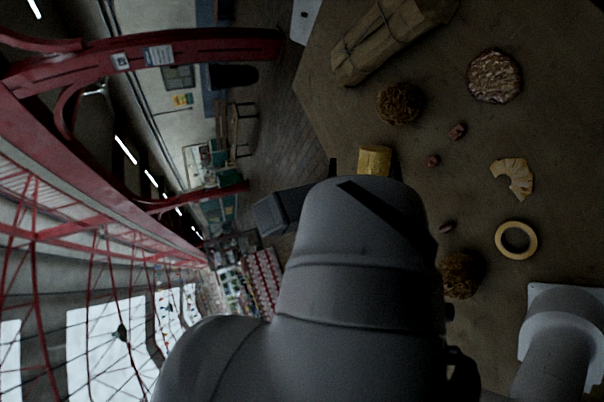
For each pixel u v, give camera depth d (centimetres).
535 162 20.7
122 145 476.4
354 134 58.4
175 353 6.5
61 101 163.6
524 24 16.1
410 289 5.6
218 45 195.1
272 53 231.0
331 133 68.8
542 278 21.0
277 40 214.9
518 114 21.3
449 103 31.3
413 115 35.5
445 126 33.4
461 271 29.9
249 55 222.7
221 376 5.4
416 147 40.8
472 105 27.6
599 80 10.6
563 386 8.7
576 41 11.3
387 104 36.2
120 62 160.3
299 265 7.9
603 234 13.0
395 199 9.1
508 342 25.8
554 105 16.5
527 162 21.8
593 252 14.1
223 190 608.7
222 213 1208.2
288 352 5.7
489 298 30.0
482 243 30.9
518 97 20.6
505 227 25.8
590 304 12.8
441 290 6.3
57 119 178.4
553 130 17.4
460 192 33.7
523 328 19.3
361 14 41.6
